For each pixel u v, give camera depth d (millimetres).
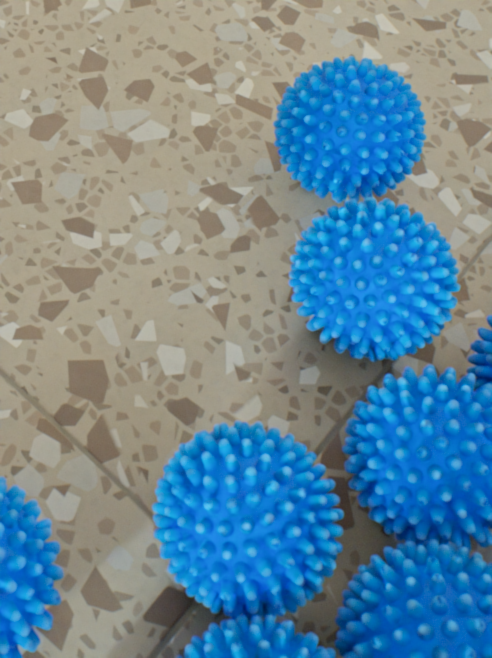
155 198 494
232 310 460
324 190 473
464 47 560
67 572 392
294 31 562
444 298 407
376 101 446
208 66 545
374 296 403
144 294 463
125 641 378
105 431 425
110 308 458
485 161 515
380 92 455
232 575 348
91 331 451
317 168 462
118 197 493
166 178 501
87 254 474
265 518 341
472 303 467
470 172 510
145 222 486
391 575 346
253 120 524
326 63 469
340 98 451
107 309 458
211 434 393
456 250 483
